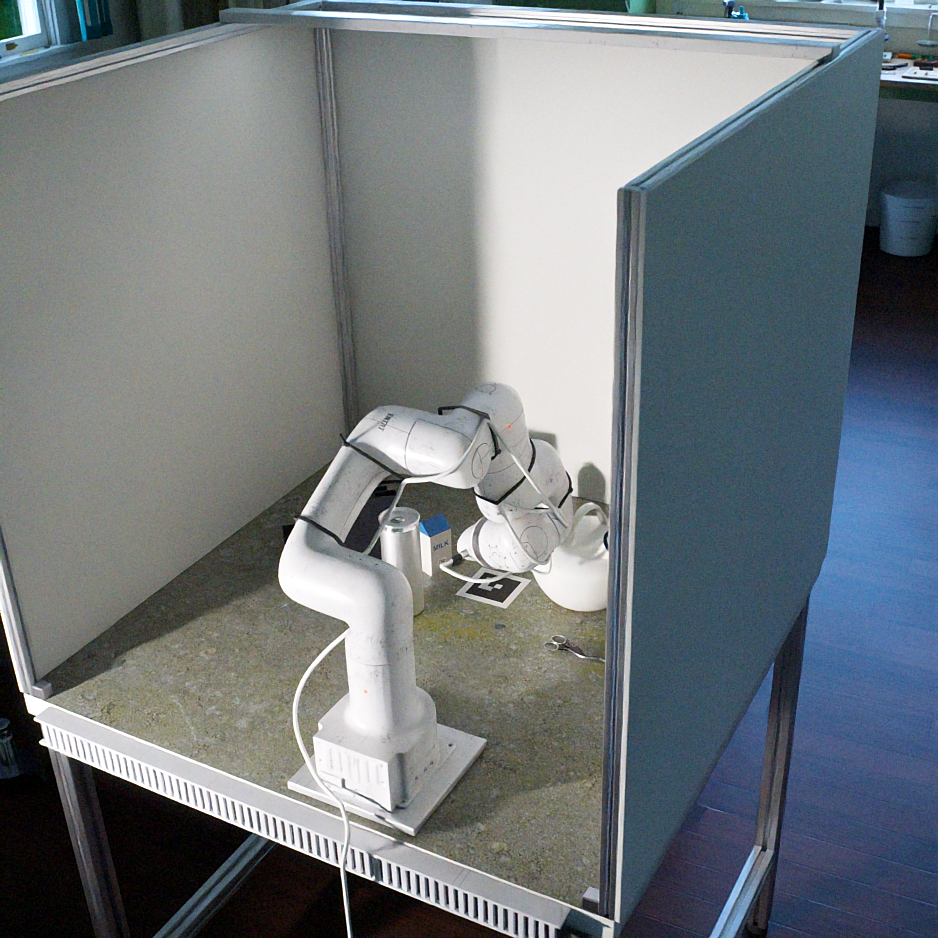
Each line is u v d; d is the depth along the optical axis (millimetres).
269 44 1924
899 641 3145
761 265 1320
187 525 1989
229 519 2083
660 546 1205
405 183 2076
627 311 1046
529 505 1661
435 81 1970
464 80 1946
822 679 3022
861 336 4869
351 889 2480
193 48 1779
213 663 1789
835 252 1617
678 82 1788
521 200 1988
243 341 2020
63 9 6386
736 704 1639
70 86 1594
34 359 1637
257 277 2018
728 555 1442
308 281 2144
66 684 1753
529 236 2008
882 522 3651
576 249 1978
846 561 3475
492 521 1751
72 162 1625
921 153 5841
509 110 1931
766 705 2944
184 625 1873
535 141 1933
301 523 1508
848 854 2523
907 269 5520
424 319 2174
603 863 1331
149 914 2432
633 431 1087
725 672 1547
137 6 6781
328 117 2069
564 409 2116
